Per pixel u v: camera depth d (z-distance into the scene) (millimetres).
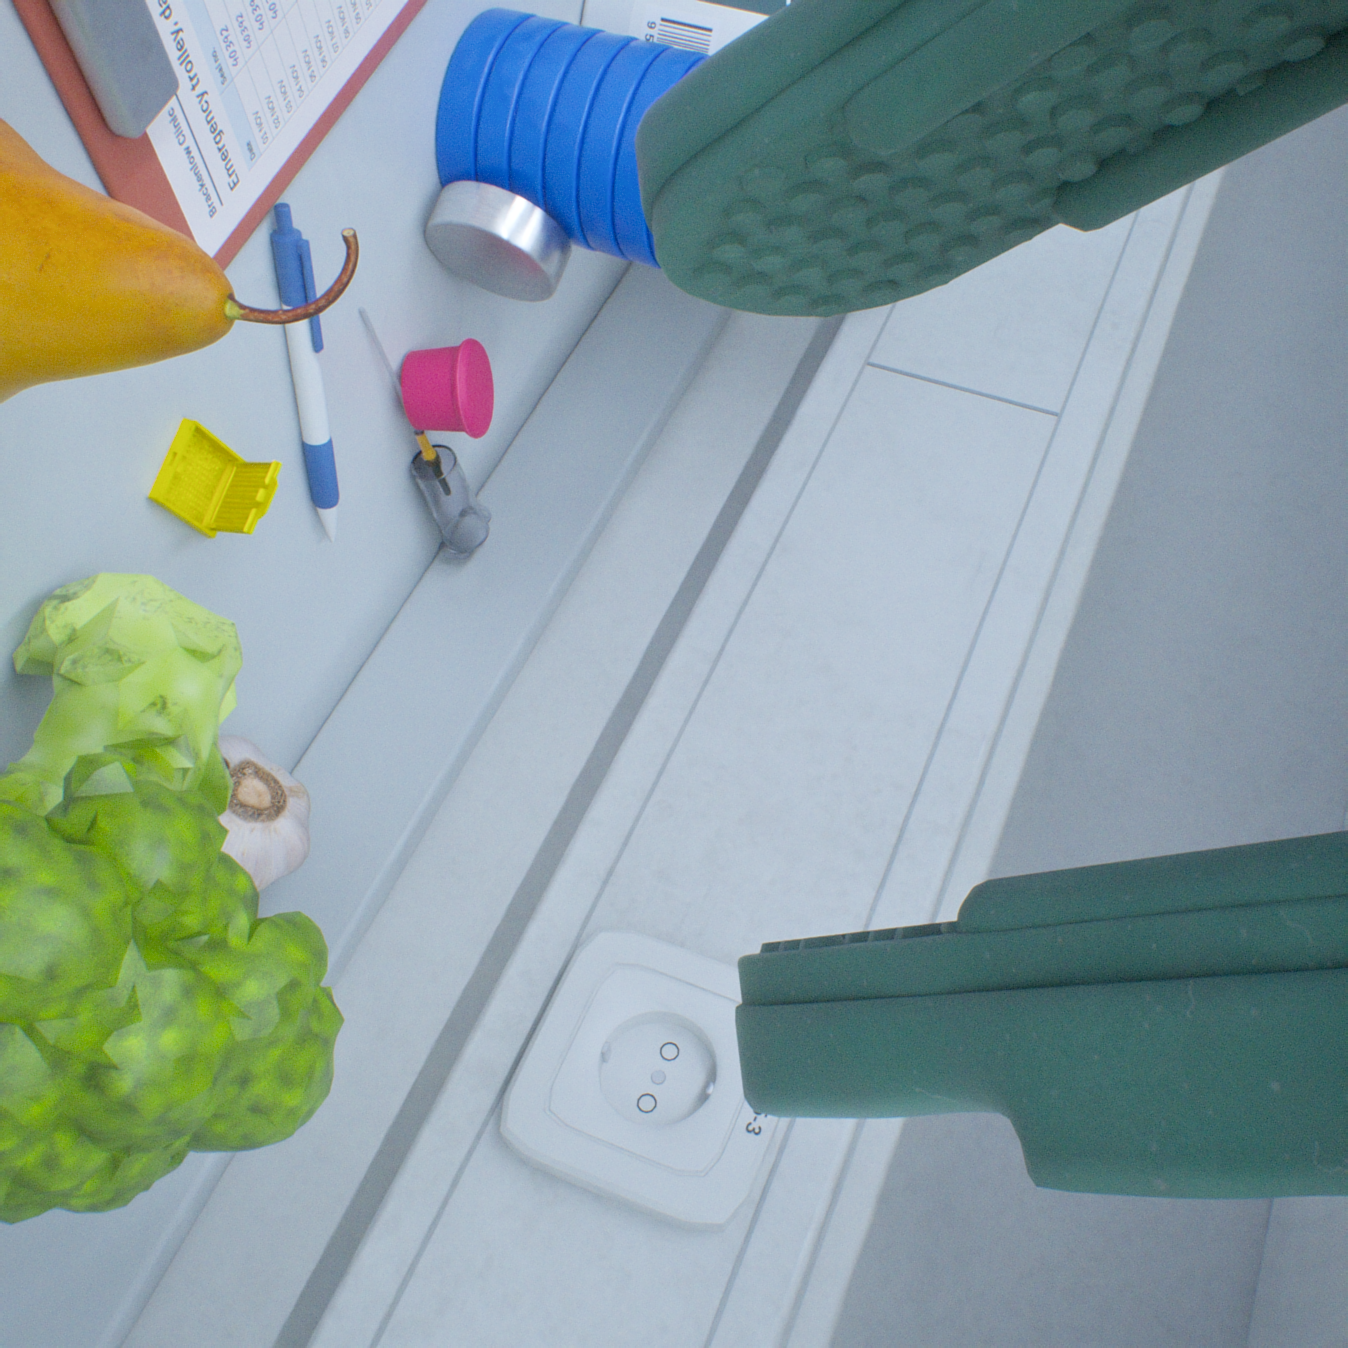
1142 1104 75
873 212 109
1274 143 886
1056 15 83
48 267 283
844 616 604
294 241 484
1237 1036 71
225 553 519
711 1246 461
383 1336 447
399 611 663
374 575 631
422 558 671
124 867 329
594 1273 457
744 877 535
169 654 420
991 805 624
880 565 619
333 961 567
